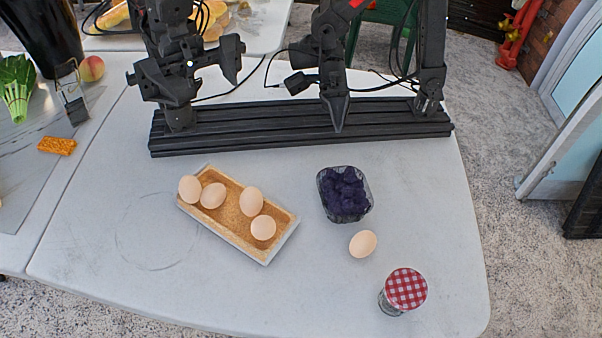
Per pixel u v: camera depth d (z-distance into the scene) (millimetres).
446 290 560
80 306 1096
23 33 716
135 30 462
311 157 739
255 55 996
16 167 633
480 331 506
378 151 769
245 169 702
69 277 498
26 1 659
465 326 513
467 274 582
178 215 616
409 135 792
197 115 736
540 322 1196
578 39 1938
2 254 501
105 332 1052
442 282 570
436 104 766
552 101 2266
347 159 745
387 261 594
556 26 2082
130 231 581
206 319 497
